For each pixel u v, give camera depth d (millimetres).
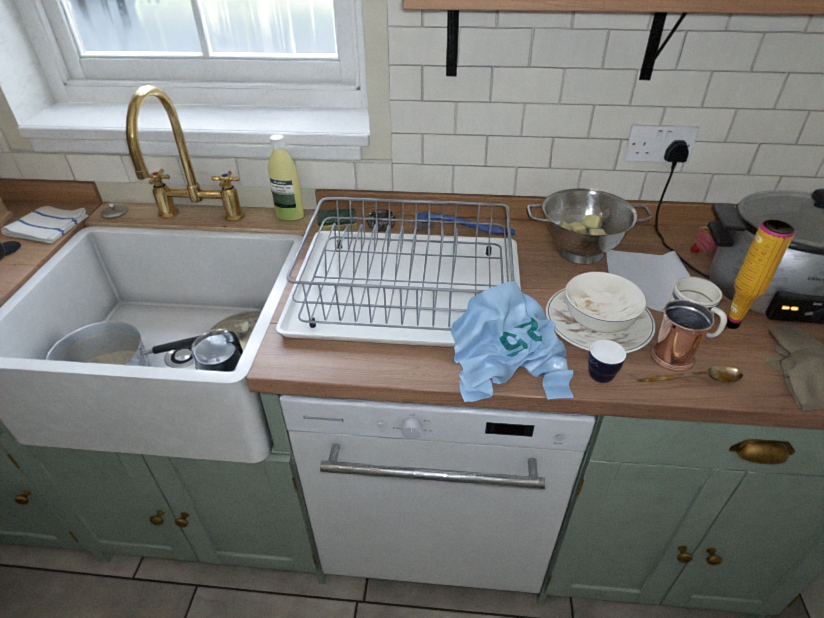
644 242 1332
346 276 1237
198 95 1476
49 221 1426
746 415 946
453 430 1071
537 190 1371
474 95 1239
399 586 1612
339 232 1308
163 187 1409
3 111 1385
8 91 1366
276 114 1430
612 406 964
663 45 1069
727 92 1182
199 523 1410
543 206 1255
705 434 1007
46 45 1429
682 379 994
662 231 1369
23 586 1622
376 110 1293
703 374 1002
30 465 1310
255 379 1011
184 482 1306
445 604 1572
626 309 1099
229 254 1427
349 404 1053
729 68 1151
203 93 1471
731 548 1261
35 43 1428
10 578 1640
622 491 1159
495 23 1147
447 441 1095
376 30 1182
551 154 1315
